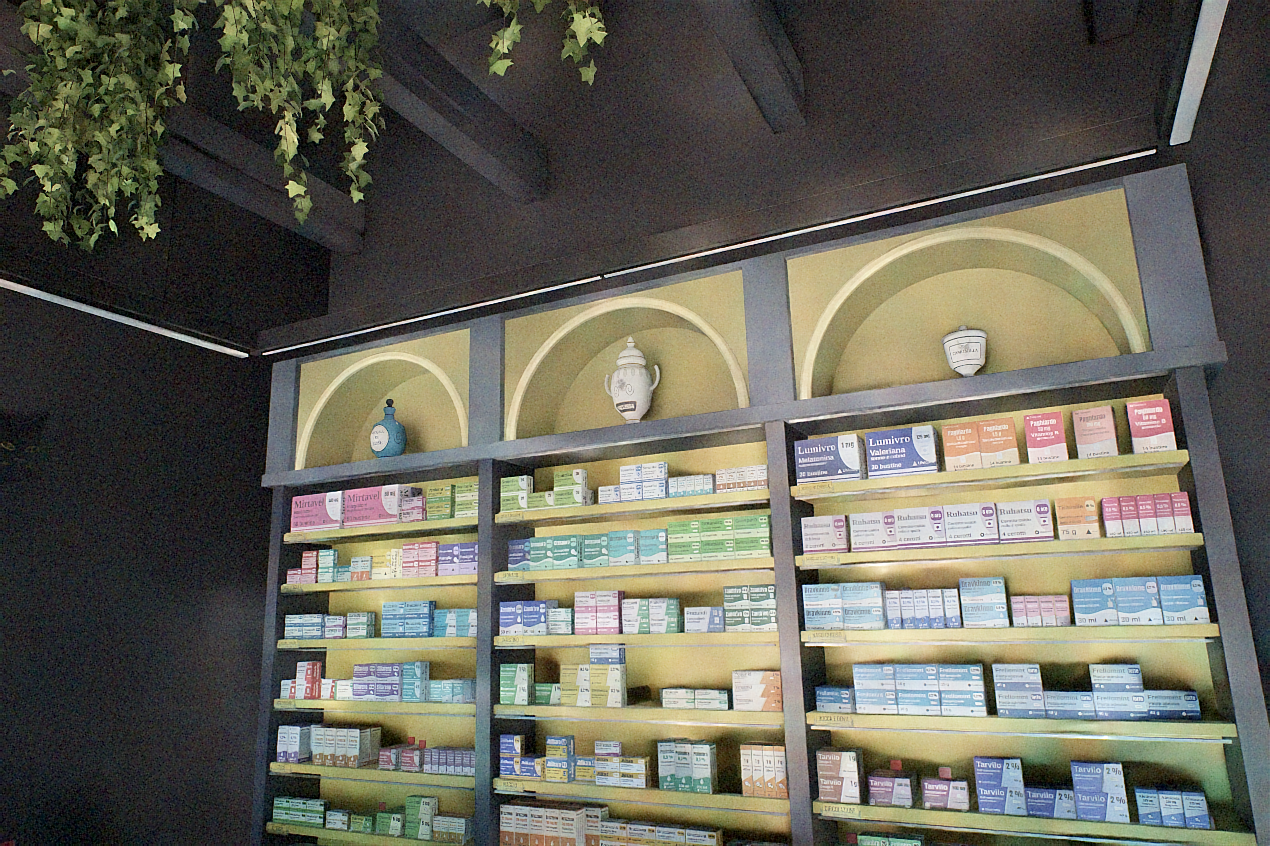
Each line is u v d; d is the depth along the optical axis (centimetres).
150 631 428.9
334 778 327.8
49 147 270.3
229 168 353.1
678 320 313.8
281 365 382.6
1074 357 262.9
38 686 379.4
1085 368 232.1
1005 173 238.0
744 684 265.1
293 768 339.9
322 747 337.5
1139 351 229.2
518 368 325.5
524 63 393.9
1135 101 270.7
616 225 353.4
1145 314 230.7
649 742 302.8
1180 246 228.0
